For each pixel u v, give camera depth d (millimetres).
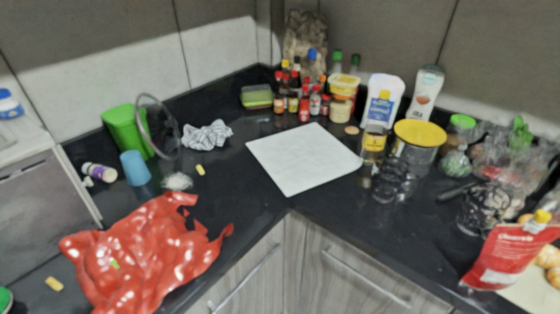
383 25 1065
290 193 885
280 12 1284
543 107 888
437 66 989
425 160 890
